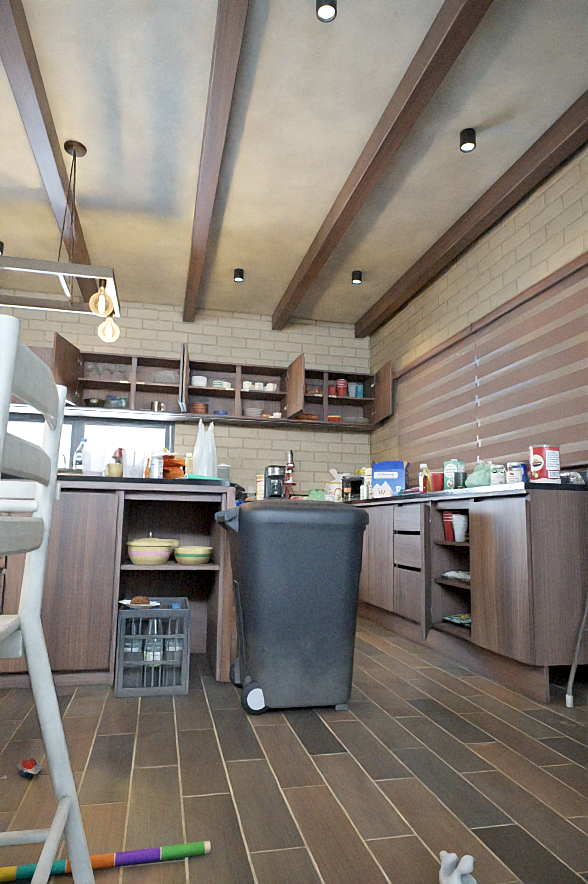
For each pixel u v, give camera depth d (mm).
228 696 2393
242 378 5856
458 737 1976
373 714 2200
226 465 5481
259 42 2614
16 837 936
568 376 3080
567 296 3118
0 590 2434
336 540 2265
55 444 969
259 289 5379
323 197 3845
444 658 3157
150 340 5728
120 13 2478
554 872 1211
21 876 1146
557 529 2493
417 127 3152
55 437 970
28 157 3478
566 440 3071
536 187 3517
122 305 5707
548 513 2492
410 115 2836
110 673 2510
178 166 3538
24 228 4330
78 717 2105
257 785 1587
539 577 2444
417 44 2609
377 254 4640
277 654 2182
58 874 1173
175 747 1843
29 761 1654
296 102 2982
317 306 5772
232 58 2508
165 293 5515
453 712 2242
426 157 3407
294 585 2218
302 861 1233
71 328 5569
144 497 2664
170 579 3168
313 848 1284
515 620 2507
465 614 3247
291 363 5504
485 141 3256
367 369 6214
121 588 2755
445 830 1370
